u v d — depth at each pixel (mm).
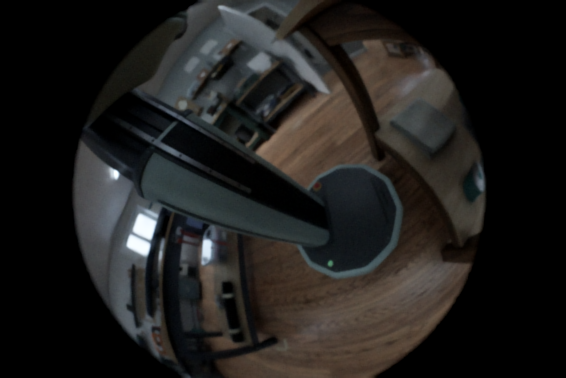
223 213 202
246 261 1161
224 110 1435
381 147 496
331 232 475
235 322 539
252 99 1866
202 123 216
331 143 983
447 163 157
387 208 349
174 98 1352
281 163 1397
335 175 573
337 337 332
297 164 1195
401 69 461
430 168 231
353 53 1151
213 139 223
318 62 2145
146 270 343
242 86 1265
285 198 336
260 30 585
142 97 94
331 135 1015
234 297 718
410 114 292
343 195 507
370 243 351
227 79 1470
